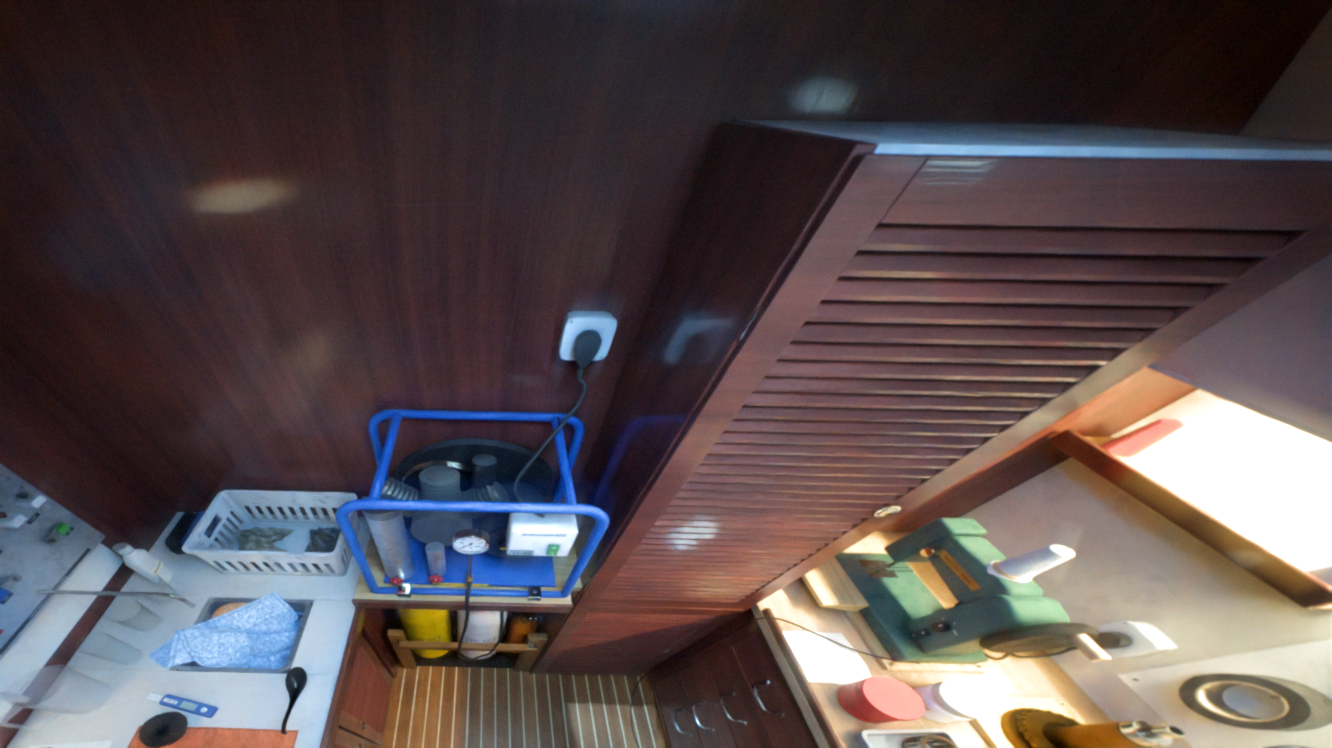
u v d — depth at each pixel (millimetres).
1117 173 310
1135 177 312
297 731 837
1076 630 726
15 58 465
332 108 494
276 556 990
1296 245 347
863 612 1034
